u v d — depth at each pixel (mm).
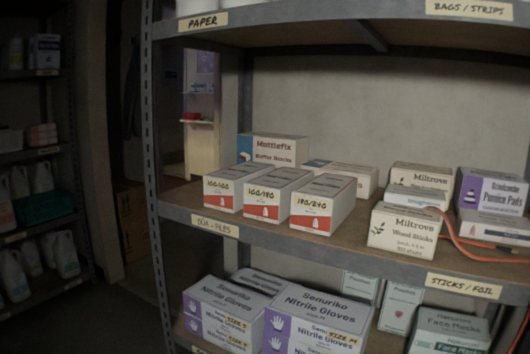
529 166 685
